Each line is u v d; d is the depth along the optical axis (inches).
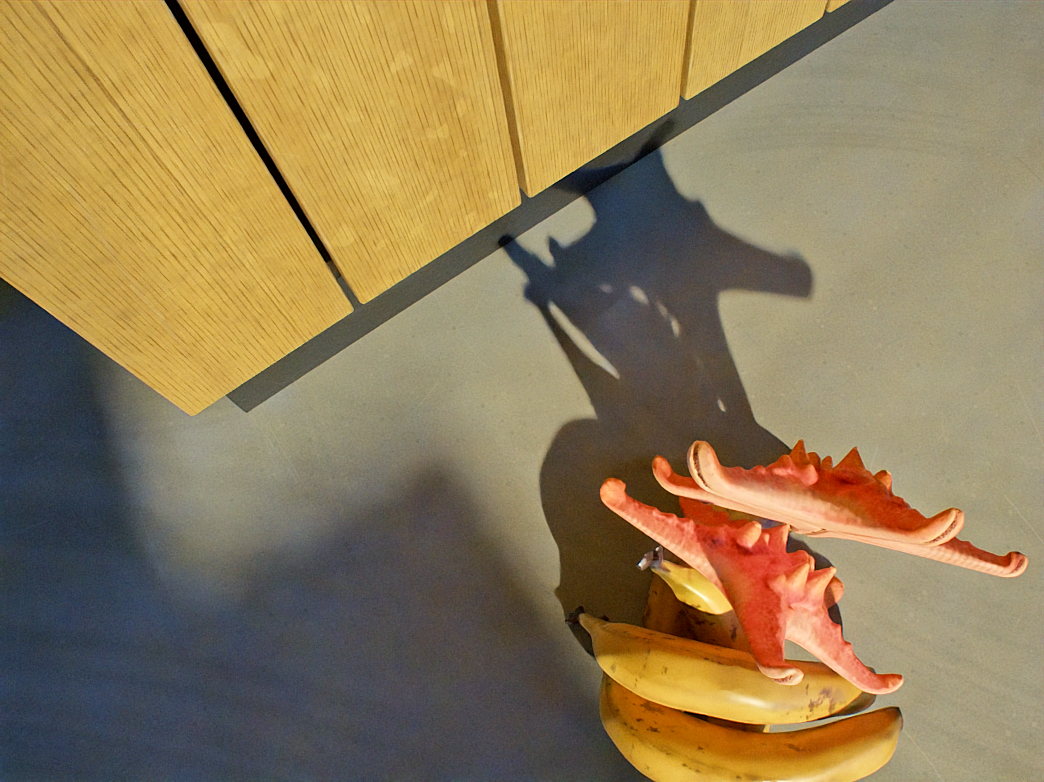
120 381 21.87
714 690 15.35
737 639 16.61
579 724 18.20
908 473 19.23
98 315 13.09
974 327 20.18
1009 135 21.76
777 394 20.12
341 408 21.04
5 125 9.62
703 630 16.73
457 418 20.68
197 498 20.65
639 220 21.93
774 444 19.75
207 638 19.53
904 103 22.35
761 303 20.89
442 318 21.56
